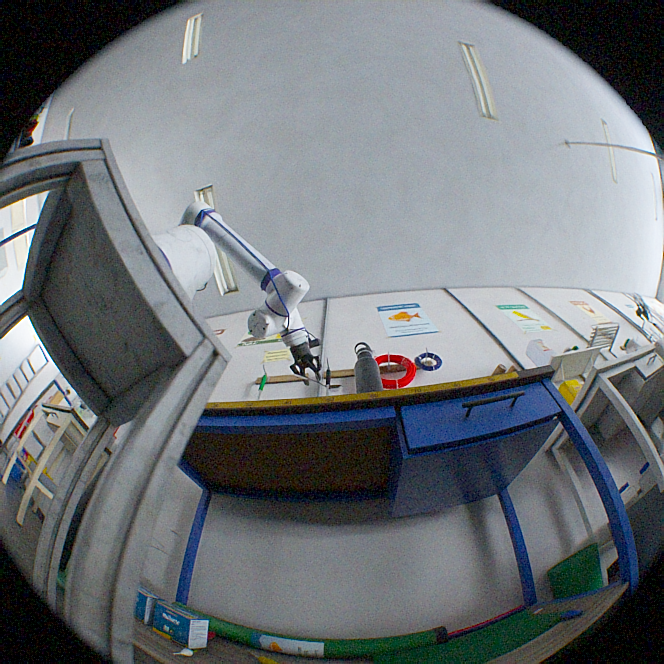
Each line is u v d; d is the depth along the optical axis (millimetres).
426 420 474
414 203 1979
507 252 2165
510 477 558
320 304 2500
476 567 488
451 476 496
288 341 896
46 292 172
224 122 1422
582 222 1687
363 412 520
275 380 1505
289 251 2298
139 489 106
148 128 1233
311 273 2437
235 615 416
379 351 1649
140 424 130
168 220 1992
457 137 1492
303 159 1750
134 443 114
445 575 501
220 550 652
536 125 1099
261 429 530
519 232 2000
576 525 416
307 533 727
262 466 706
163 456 132
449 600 413
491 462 472
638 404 449
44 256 123
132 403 241
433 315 1990
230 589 511
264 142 1618
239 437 613
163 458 131
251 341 2029
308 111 1436
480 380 506
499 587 383
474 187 1797
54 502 109
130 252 148
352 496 776
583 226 1715
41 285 156
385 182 1874
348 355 1660
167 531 687
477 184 1771
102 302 196
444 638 226
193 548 592
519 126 1201
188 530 711
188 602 419
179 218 1998
